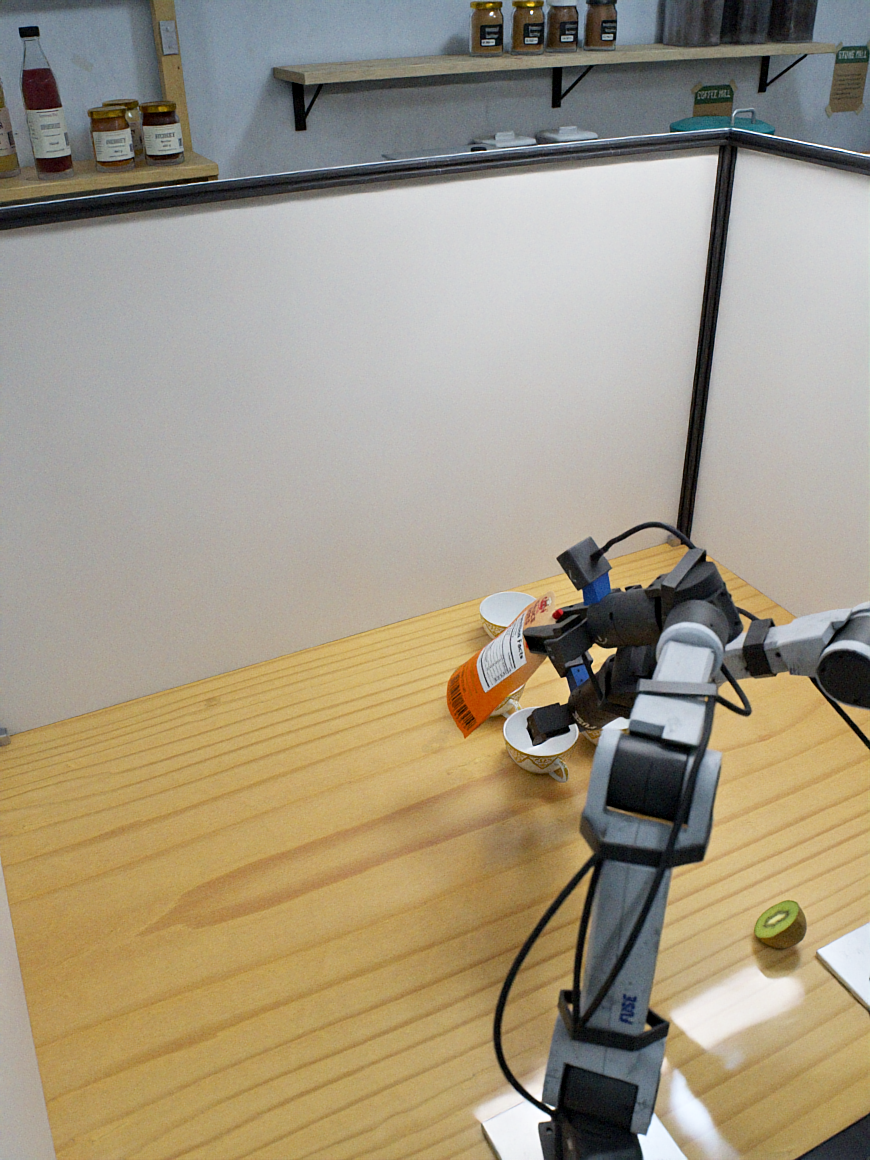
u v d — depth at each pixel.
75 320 1.210
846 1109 0.944
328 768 1.372
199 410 1.337
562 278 1.493
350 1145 0.929
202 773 1.367
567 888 0.725
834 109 2.740
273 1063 1.003
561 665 1.216
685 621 0.888
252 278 1.284
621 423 1.679
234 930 1.144
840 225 1.363
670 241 1.548
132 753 1.404
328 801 1.318
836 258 1.385
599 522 1.764
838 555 1.530
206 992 1.075
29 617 1.367
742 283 1.566
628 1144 0.829
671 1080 0.977
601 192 1.452
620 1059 0.799
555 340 1.540
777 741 1.397
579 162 1.413
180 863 1.231
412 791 1.331
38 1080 0.969
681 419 1.736
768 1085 0.969
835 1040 1.007
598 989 0.778
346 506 1.513
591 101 2.403
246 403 1.362
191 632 1.496
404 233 1.347
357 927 1.145
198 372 1.311
